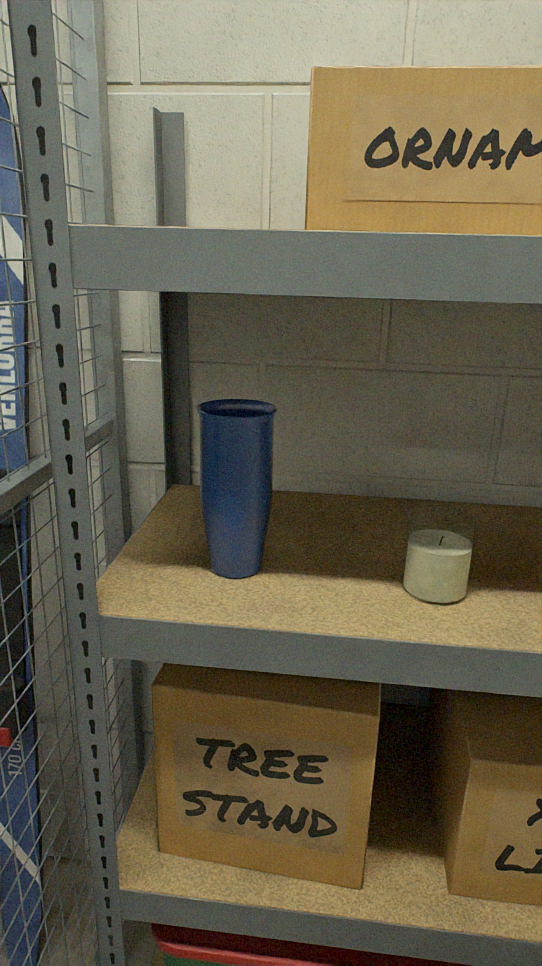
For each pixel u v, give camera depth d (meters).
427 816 1.002
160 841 0.919
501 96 0.556
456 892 0.873
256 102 0.945
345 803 0.832
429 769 1.085
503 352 1.024
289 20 0.906
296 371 1.072
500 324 1.010
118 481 1.124
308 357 1.062
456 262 0.558
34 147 0.563
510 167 0.574
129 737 1.317
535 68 0.547
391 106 0.568
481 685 0.699
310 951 0.911
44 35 0.532
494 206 0.586
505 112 0.560
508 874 0.851
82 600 0.717
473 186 0.582
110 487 1.130
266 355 1.069
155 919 0.885
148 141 0.979
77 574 0.706
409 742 1.155
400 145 0.578
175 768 0.866
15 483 0.772
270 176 0.978
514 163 0.572
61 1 0.930
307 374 1.072
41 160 0.566
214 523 0.783
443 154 0.576
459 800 0.848
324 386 1.075
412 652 0.695
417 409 1.071
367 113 0.572
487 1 0.872
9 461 1.095
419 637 0.699
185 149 0.977
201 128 0.965
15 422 1.082
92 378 1.117
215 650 0.724
